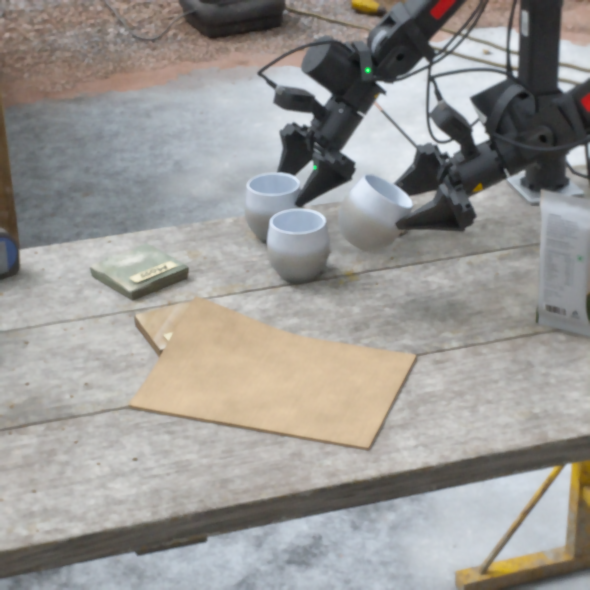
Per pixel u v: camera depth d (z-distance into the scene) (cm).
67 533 164.5
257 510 169.5
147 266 212.5
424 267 214.6
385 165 435.2
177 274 211.8
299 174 431.3
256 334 197.0
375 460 174.8
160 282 210.2
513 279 211.0
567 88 482.3
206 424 181.9
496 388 187.2
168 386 188.2
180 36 532.2
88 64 509.3
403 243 221.1
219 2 521.8
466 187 199.0
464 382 188.6
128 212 412.8
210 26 526.3
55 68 506.4
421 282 210.9
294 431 179.4
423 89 484.4
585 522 274.7
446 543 287.3
